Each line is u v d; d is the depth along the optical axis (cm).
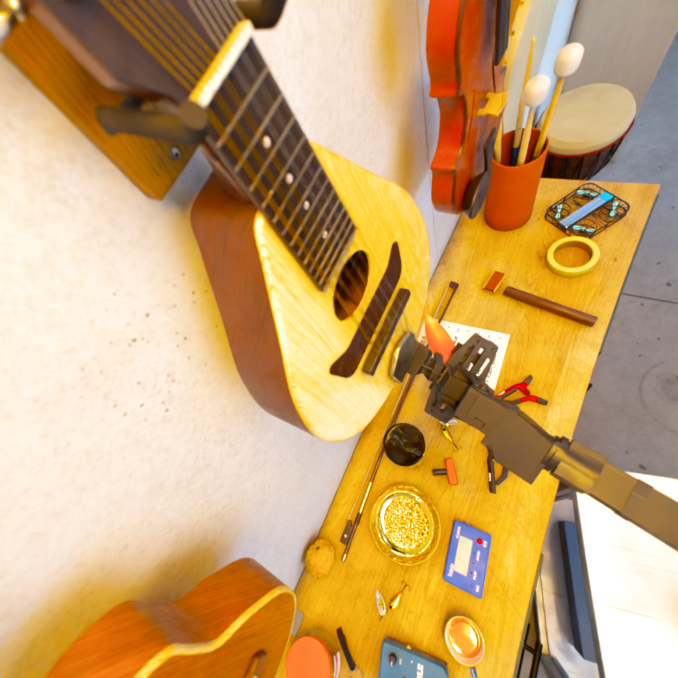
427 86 69.2
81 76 24.1
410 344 49.2
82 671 30.0
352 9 46.1
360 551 87.6
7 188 24.2
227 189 27.1
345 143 52.6
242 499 57.5
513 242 107.0
